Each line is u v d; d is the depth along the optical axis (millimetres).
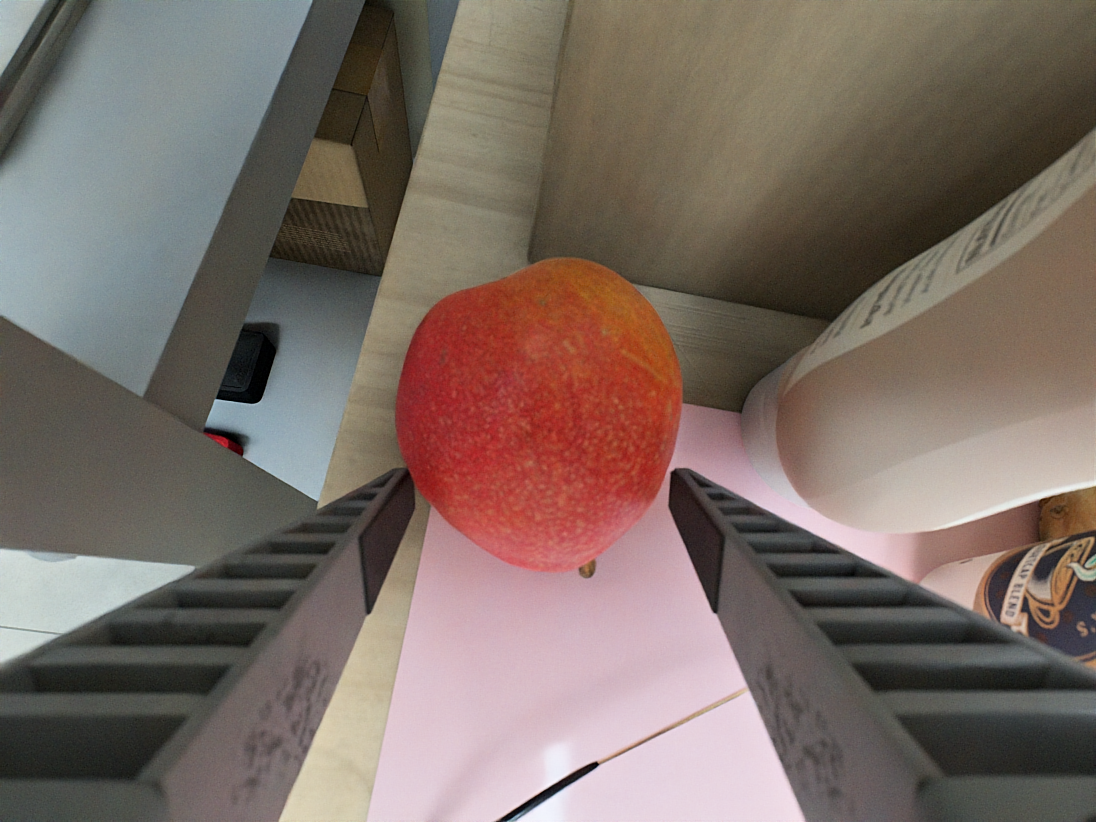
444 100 219
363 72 393
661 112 130
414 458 118
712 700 155
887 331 107
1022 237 82
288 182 178
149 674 66
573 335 108
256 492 187
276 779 70
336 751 139
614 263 189
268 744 68
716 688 157
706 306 203
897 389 100
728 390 192
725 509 115
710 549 108
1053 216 76
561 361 105
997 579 144
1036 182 92
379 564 111
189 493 144
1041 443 82
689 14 108
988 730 59
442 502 118
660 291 202
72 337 126
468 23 236
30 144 142
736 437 185
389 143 466
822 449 115
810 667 69
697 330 198
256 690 65
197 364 143
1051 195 80
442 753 142
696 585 166
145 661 66
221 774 58
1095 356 68
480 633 153
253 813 65
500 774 142
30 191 137
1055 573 128
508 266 196
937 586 166
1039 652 67
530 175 212
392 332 181
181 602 82
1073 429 76
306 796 135
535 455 105
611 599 161
